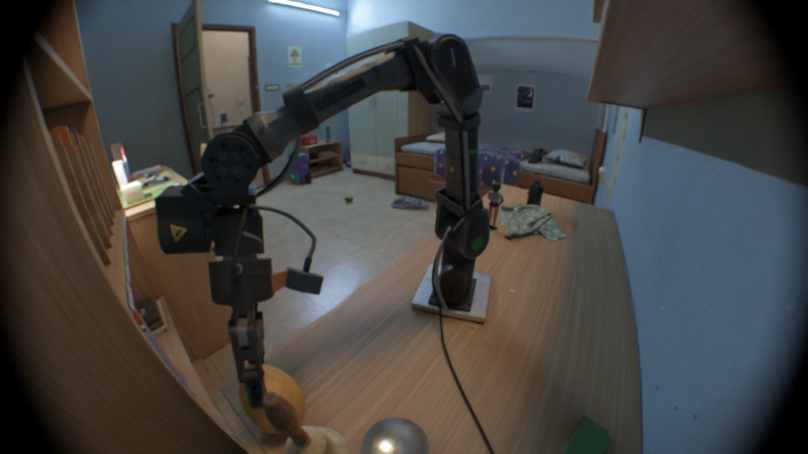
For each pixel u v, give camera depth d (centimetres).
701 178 27.5
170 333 55.8
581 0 179.4
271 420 16.5
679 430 16.6
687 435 15.2
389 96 294.1
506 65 252.6
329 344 40.4
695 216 27.9
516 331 42.5
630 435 22.7
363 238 199.6
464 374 35.4
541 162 211.0
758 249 14.2
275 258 171.9
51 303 14.1
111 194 50.9
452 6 254.9
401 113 293.8
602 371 32.6
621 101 58.8
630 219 66.0
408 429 27.8
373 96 307.1
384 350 39.8
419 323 45.3
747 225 16.3
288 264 165.8
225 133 21.1
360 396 32.1
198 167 236.8
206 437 31.2
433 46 26.4
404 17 293.6
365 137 339.1
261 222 27.9
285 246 187.1
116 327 19.9
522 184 206.3
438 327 44.3
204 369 79.1
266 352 101.8
